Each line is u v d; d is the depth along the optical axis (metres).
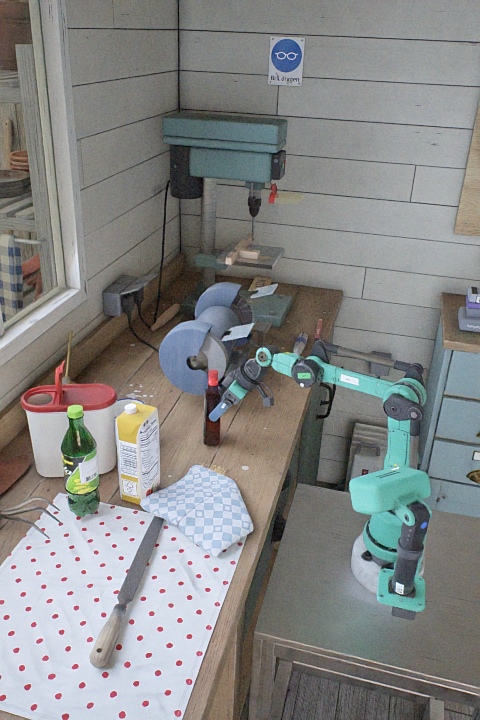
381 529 1.221
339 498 1.507
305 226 2.239
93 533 1.168
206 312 1.634
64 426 1.245
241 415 1.539
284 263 2.318
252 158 1.828
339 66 1.988
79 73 1.507
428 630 1.183
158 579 1.075
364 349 2.385
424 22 1.878
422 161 2.046
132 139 1.846
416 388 1.122
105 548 1.134
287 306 2.063
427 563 1.332
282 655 1.177
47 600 1.028
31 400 1.277
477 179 2.009
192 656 0.947
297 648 1.156
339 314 2.349
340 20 1.932
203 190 1.938
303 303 2.178
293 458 1.782
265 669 1.203
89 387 1.295
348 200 2.161
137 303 1.893
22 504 1.178
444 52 1.899
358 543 1.314
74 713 0.863
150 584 1.065
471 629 1.188
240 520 1.176
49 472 1.295
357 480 0.863
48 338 1.549
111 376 1.687
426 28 1.883
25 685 0.896
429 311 2.257
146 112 1.915
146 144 1.949
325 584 1.272
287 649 1.167
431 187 2.073
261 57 2.035
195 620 1.004
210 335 1.485
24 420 1.457
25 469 1.315
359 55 1.961
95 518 1.203
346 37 1.949
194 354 1.494
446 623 1.199
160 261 2.217
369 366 2.410
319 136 2.094
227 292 1.702
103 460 1.302
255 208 1.926
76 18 1.459
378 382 1.172
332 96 2.031
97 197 1.689
